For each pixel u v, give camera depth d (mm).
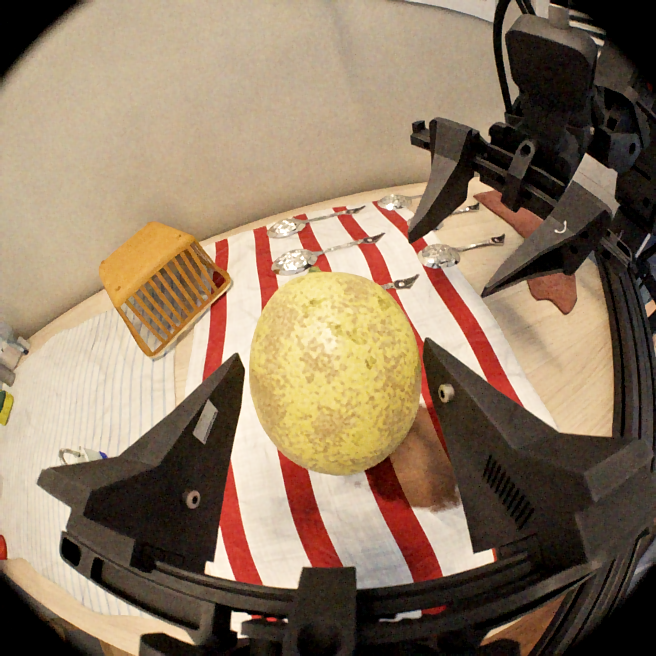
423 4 142
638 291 169
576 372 173
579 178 294
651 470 74
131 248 254
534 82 66
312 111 272
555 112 74
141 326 292
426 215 122
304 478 173
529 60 54
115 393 238
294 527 152
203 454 71
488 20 143
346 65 224
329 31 179
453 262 269
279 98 247
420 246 294
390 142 331
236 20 144
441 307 241
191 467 64
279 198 370
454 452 75
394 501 154
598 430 137
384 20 168
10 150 116
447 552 123
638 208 132
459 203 153
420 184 389
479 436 60
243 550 142
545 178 96
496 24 59
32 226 223
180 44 147
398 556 129
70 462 188
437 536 132
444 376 79
